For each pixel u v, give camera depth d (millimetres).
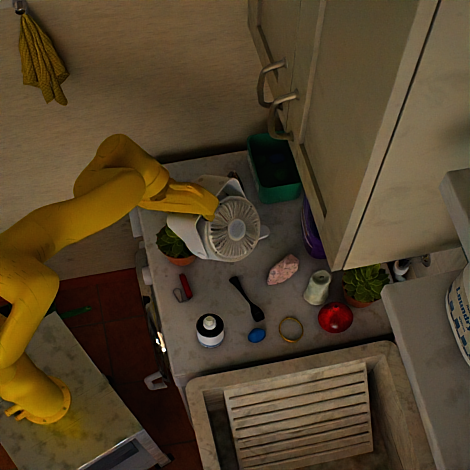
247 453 1673
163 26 1446
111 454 2029
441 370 1036
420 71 685
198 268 1732
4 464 2314
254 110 1805
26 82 1453
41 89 1461
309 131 1145
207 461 1490
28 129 1678
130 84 1604
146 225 1786
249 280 1717
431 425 998
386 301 1107
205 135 1868
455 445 982
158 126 1785
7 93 1535
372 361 1643
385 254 1148
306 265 1735
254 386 1612
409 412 1536
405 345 1055
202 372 1628
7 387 1346
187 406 1965
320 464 1713
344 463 1713
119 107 1677
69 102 1617
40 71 1410
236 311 1681
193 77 1629
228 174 1823
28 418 1607
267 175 1849
